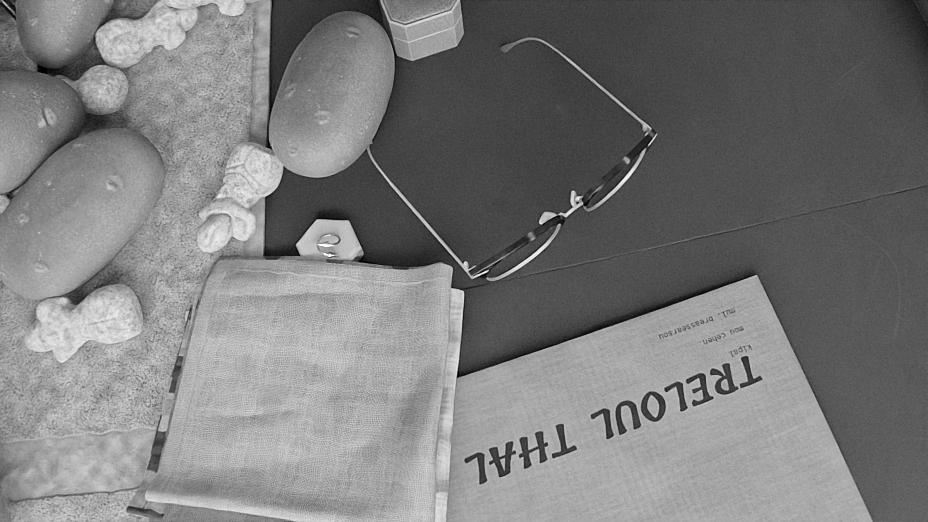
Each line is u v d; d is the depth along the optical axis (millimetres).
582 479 429
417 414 415
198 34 560
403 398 427
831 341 474
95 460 422
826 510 424
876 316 482
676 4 589
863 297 488
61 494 413
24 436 426
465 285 484
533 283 486
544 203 511
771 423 446
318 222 485
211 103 533
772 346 467
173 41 542
